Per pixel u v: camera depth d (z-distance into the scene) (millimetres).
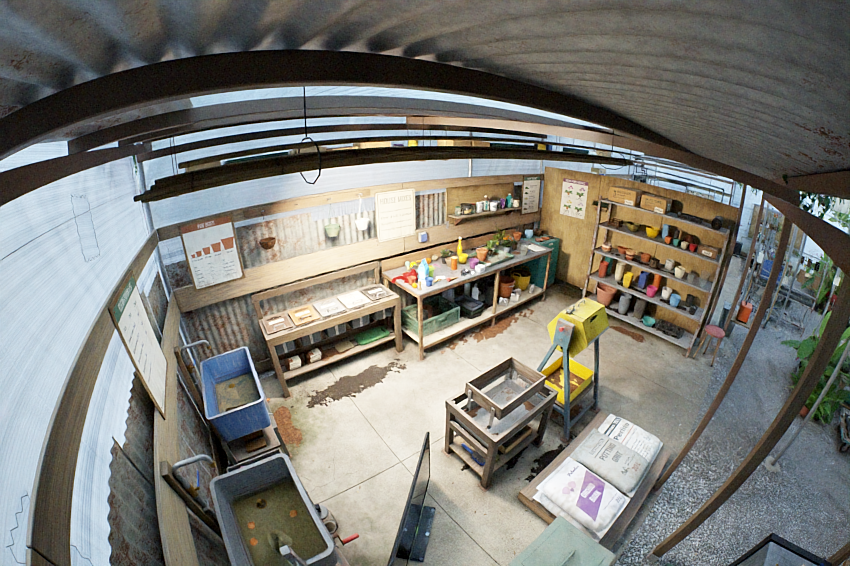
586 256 4851
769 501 1325
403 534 1385
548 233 5339
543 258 4907
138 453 881
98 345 744
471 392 2103
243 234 2755
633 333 3961
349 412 2868
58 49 99
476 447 2054
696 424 2381
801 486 1246
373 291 3526
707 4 117
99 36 141
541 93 741
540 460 2332
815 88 121
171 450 1099
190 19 190
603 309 2419
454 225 4230
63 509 249
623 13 210
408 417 2833
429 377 3352
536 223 5481
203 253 2462
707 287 3087
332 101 1182
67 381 484
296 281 3267
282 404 2901
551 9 227
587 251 4812
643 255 3827
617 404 2819
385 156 614
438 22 327
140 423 1012
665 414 2587
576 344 2301
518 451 2295
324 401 2985
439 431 2679
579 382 2745
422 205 3930
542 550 1222
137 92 269
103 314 850
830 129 170
